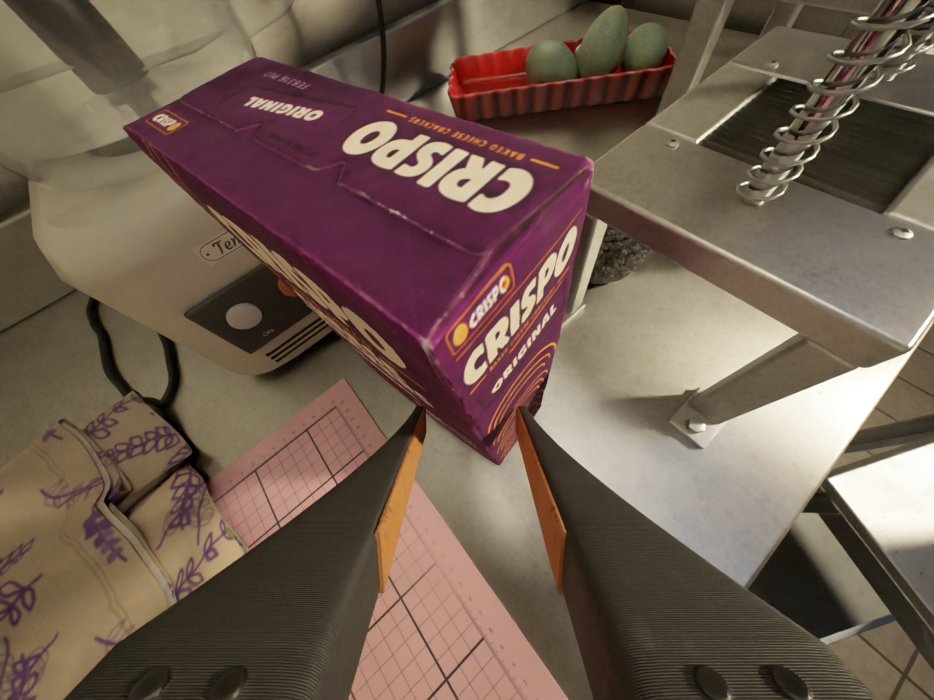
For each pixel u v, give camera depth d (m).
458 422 0.130
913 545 0.333
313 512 0.082
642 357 0.268
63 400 0.325
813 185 0.164
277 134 0.095
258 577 0.063
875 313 0.125
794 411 0.234
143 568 0.215
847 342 0.131
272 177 0.085
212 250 0.195
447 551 0.218
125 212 0.174
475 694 0.183
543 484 0.096
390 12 0.459
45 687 0.191
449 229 0.066
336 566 0.066
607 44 0.393
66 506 0.245
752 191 0.154
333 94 0.105
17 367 0.355
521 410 0.148
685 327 0.276
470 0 0.488
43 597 0.212
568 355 0.277
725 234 0.152
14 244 0.348
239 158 0.092
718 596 0.060
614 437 0.241
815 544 0.689
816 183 0.162
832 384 0.239
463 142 0.082
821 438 0.223
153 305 0.197
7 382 0.346
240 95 0.113
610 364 0.268
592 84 0.423
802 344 0.147
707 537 0.205
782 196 0.159
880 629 0.788
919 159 0.162
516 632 0.193
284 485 0.253
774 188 0.149
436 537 0.222
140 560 0.218
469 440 0.182
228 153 0.095
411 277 0.062
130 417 0.282
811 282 0.135
